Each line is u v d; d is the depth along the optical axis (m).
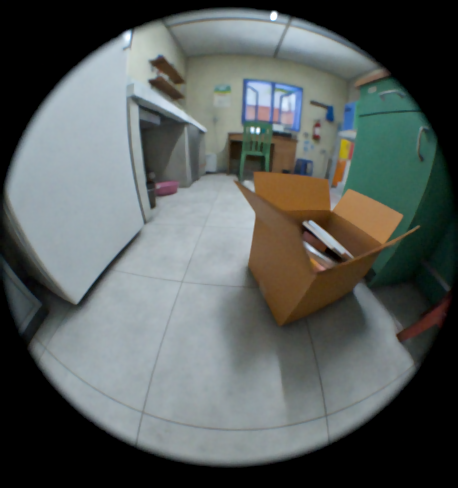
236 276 0.498
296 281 0.262
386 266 0.344
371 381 0.149
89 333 0.247
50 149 0.153
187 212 0.956
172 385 0.200
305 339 0.298
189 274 0.496
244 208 1.045
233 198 1.241
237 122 2.220
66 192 0.240
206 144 2.489
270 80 1.666
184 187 1.568
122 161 0.453
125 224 0.538
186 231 0.744
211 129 2.315
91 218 0.350
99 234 0.392
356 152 0.455
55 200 0.208
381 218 0.324
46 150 0.143
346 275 0.281
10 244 0.167
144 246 0.618
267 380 0.220
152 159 1.376
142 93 0.447
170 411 0.149
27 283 0.275
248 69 1.564
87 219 0.333
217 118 2.174
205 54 1.365
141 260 0.537
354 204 0.423
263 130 2.109
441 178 0.130
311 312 0.359
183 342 0.294
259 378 0.226
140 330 0.301
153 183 1.017
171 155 1.358
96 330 0.263
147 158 1.366
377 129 0.299
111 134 0.351
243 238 0.706
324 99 1.712
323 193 0.483
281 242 0.307
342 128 1.678
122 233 0.521
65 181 0.229
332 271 0.231
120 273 0.463
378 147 0.325
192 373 0.231
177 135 1.234
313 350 0.268
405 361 0.140
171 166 1.429
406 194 0.247
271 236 0.348
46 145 0.138
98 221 0.383
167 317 0.349
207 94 1.902
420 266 0.345
